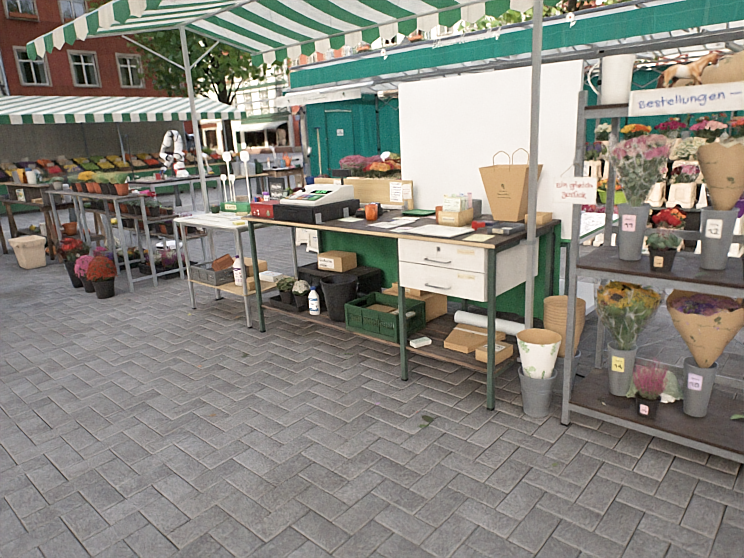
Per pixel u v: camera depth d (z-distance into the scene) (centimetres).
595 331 361.3
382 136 1359.2
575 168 219.4
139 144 1663.5
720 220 202.0
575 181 217.9
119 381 326.2
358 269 388.9
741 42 824.7
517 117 306.3
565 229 303.0
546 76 289.8
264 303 391.8
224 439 256.1
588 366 310.5
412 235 271.2
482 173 294.5
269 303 391.1
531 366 252.3
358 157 900.4
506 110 309.7
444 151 344.4
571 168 292.6
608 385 258.3
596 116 209.3
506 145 314.8
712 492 201.7
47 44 331.1
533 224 258.6
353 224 314.0
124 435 264.7
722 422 222.0
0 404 304.9
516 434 246.6
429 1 334.8
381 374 315.6
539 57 238.6
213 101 1617.5
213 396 300.1
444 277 265.0
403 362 301.8
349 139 1292.9
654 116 936.8
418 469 225.2
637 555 174.6
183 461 240.3
